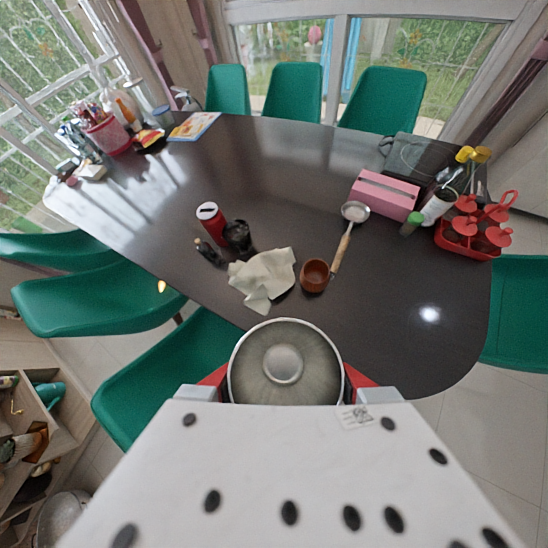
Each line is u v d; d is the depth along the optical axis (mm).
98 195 845
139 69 1494
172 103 1800
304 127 841
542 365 427
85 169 925
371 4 974
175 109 1854
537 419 796
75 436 946
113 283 895
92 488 918
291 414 76
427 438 60
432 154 584
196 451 60
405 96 877
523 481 708
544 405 813
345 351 429
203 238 625
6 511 686
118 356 1246
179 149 906
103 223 745
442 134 1401
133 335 1299
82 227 758
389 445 60
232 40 1497
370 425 68
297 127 848
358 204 574
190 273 574
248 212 647
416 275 480
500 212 437
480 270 460
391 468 52
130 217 732
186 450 60
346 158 709
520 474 721
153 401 433
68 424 978
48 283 627
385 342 424
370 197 546
